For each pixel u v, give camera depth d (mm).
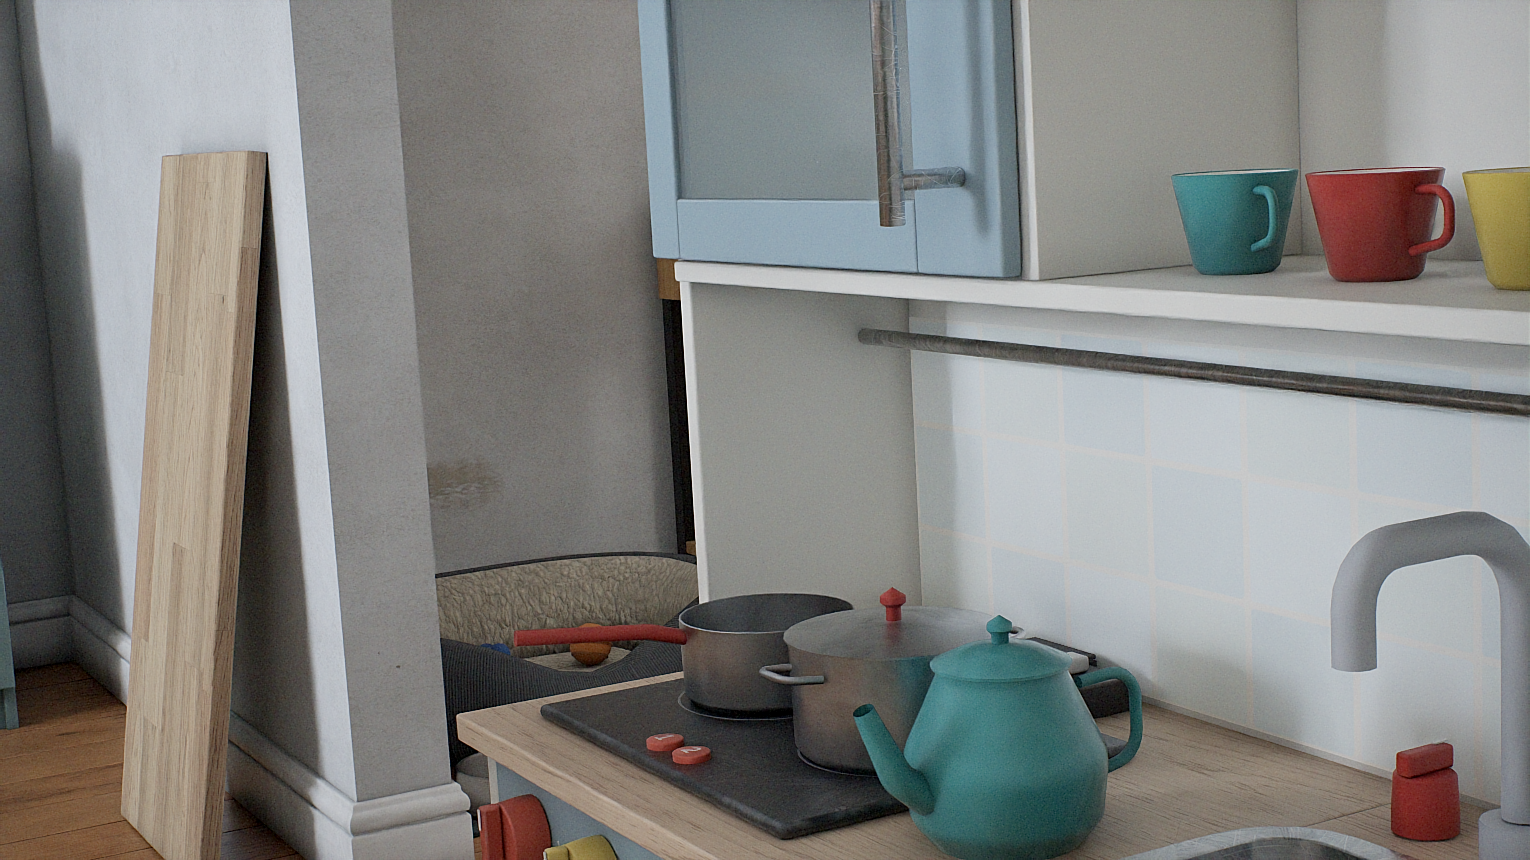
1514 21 934
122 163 3237
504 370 3659
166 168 2907
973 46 989
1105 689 1187
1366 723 1063
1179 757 1109
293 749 2806
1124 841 988
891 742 958
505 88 3611
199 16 2787
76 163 3508
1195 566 1162
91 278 3510
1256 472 1111
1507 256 813
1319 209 893
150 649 2883
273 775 2858
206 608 2658
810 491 1354
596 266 3723
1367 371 1035
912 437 1387
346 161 2513
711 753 1136
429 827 2627
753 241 1188
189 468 2749
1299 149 1057
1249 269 957
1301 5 1044
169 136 2984
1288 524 1095
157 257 2930
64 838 2912
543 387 3697
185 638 2735
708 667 1205
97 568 3735
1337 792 1039
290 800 2789
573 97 3672
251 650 2927
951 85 1007
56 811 3036
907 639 1087
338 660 2592
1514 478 964
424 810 2621
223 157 2670
